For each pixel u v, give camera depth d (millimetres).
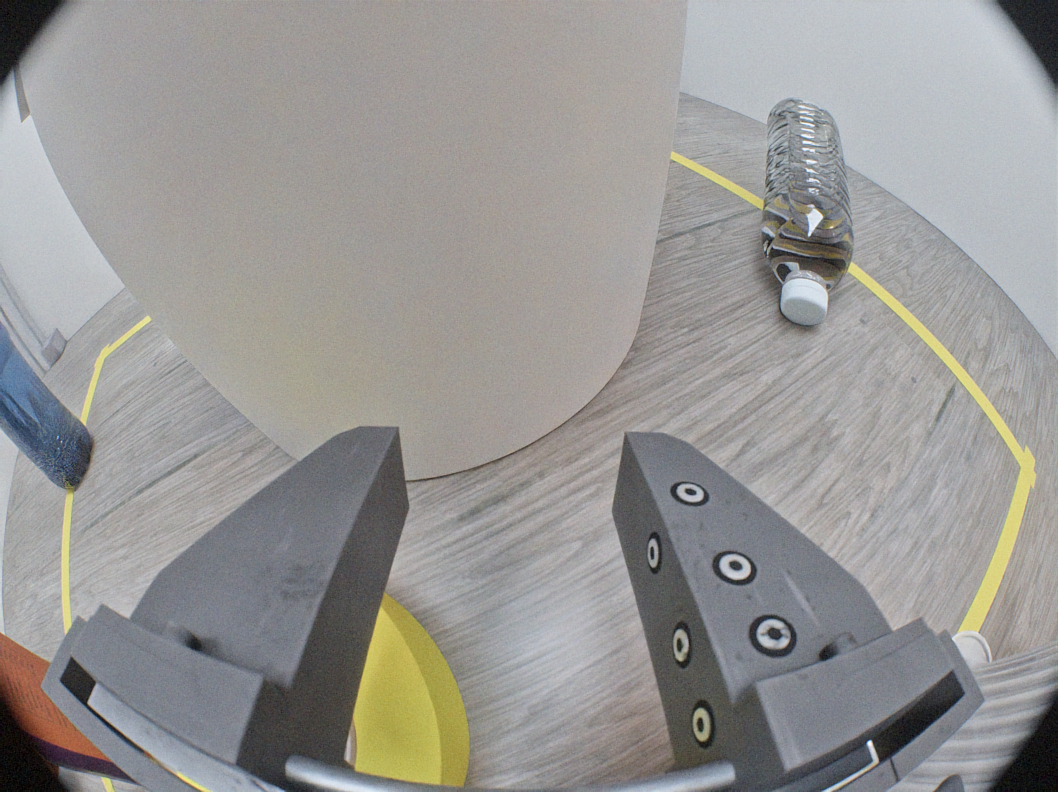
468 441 161
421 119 66
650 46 80
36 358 297
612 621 137
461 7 50
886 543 133
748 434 178
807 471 162
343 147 64
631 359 211
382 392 124
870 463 158
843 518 145
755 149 393
